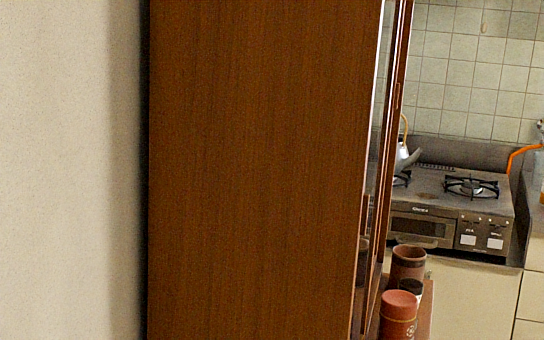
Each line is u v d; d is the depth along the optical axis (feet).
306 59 3.499
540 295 9.357
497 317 9.565
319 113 3.562
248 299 3.940
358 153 3.578
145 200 4.034
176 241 3.932
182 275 3.985
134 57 3.647
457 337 9.765
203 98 3.666
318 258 3.784
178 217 3.888
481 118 10.783
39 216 2.944
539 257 9.219
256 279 3.895
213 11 3.529
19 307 2.885
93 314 3.565
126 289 3.932
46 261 3.047
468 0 10.353
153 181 3.859
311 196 3.694
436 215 9.397
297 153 3.644
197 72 3.634
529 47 10.362
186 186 3.826
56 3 2.864
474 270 9.448
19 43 2.651
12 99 2.653
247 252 3.861
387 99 4.873
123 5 3.450
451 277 9.541
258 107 3.619
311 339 3.928
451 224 9.382
